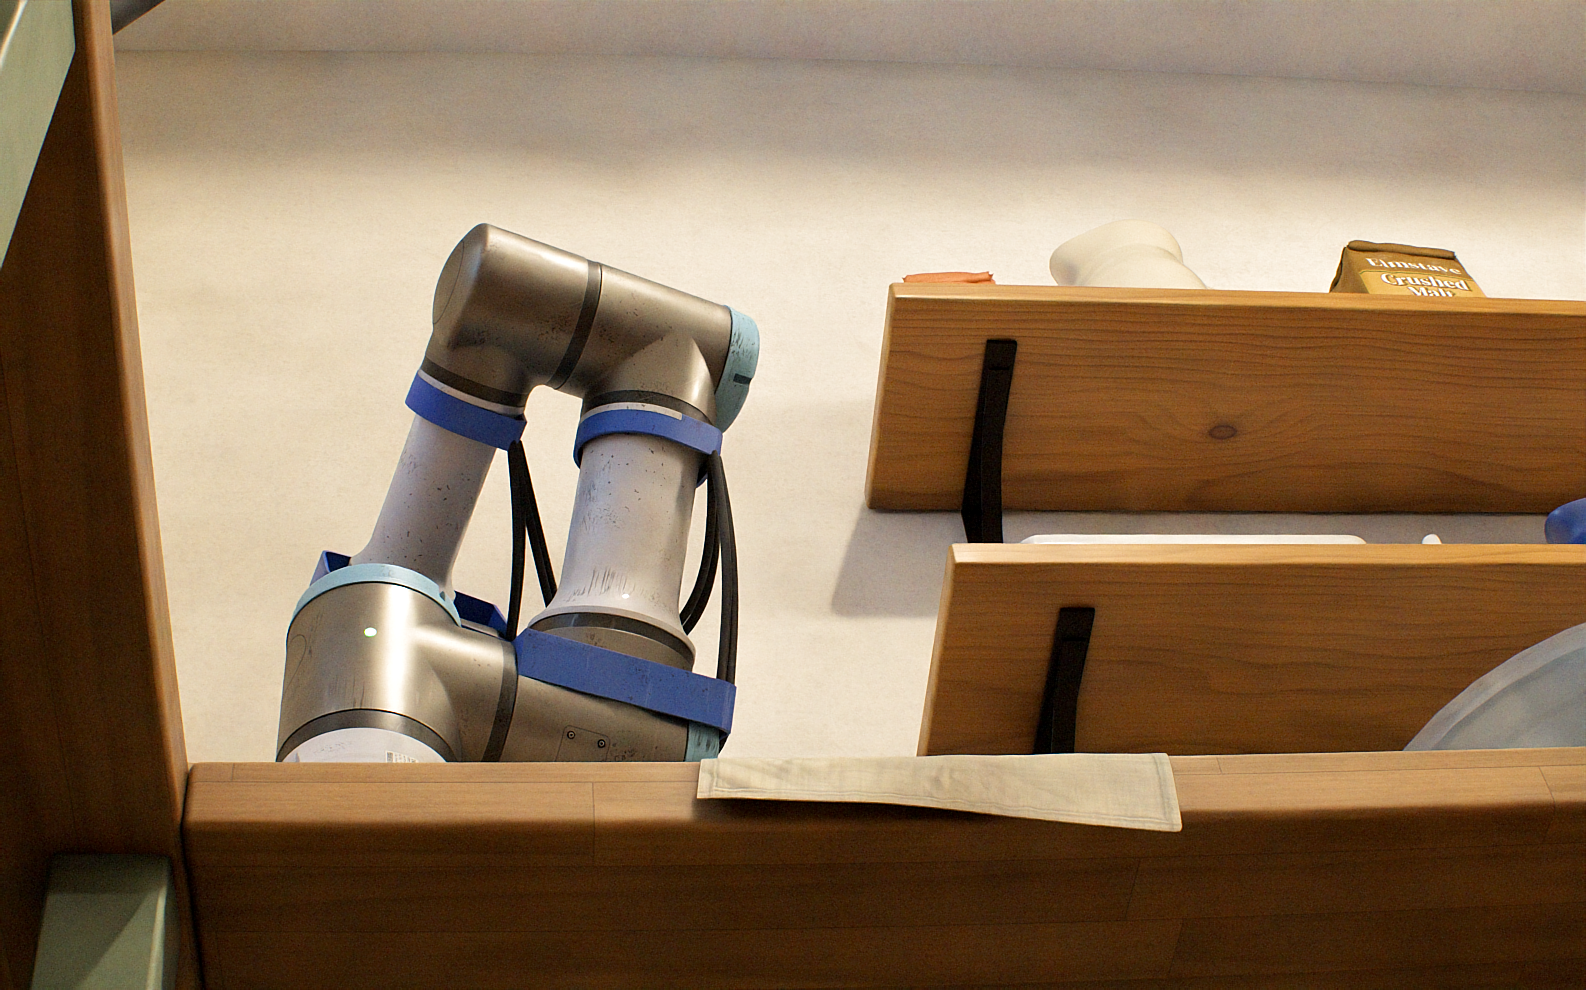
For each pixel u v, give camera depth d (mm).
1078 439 1915
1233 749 1698
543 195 2300
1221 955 1042
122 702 888
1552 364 1912
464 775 968
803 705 1755
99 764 907
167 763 912
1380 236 2373
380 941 984
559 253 1287
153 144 2326
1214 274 2285
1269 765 1011
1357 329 1871
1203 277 2279
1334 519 1988
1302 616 1623
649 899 982
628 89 2484
